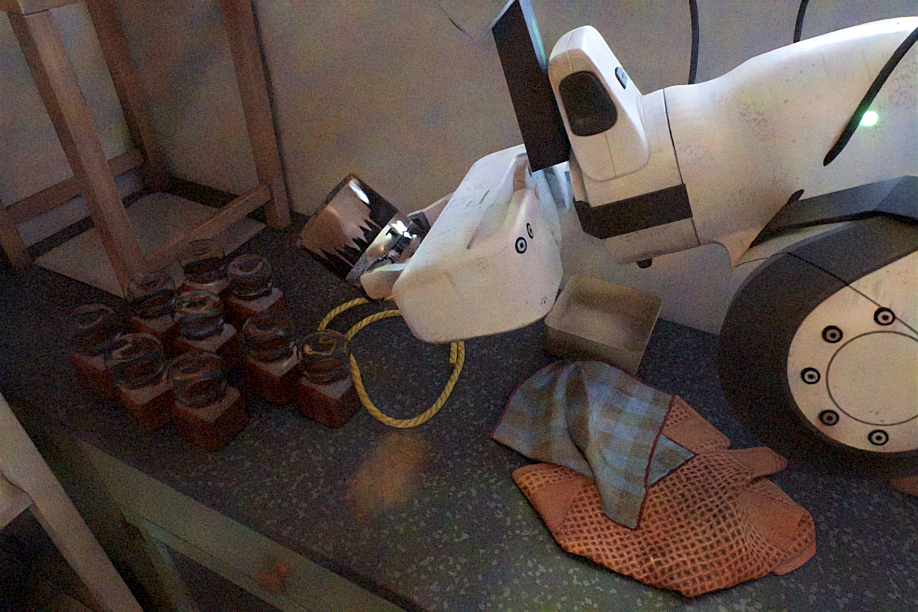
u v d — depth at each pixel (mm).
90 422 689
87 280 891
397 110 857
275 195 972
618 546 573
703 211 305
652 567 547
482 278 296
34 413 726
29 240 970
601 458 614
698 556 545
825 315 218
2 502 722
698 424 693
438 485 631
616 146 305
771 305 231
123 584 927
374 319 828
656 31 654
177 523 756
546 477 619
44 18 594
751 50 625
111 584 904
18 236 899
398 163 908
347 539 582
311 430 685
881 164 274
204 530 724
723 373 256
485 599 539
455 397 726
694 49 353
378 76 840
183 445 666
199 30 936
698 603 539
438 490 626
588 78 294
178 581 924
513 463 653
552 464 644
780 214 290
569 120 306
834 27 584
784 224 277
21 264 915
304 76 896
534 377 725
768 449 642
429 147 868
